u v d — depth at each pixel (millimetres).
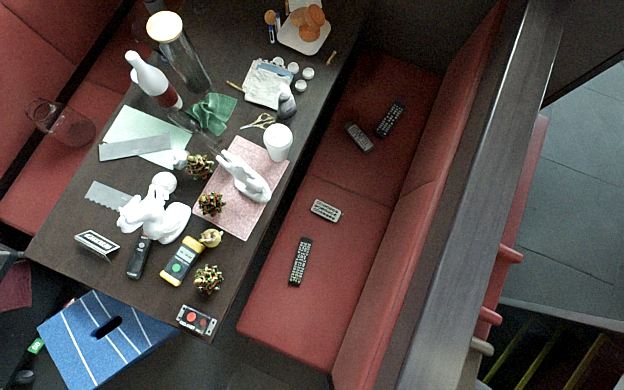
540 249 1763
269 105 1102
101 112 1405
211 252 1005
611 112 1960
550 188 1843
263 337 1216
